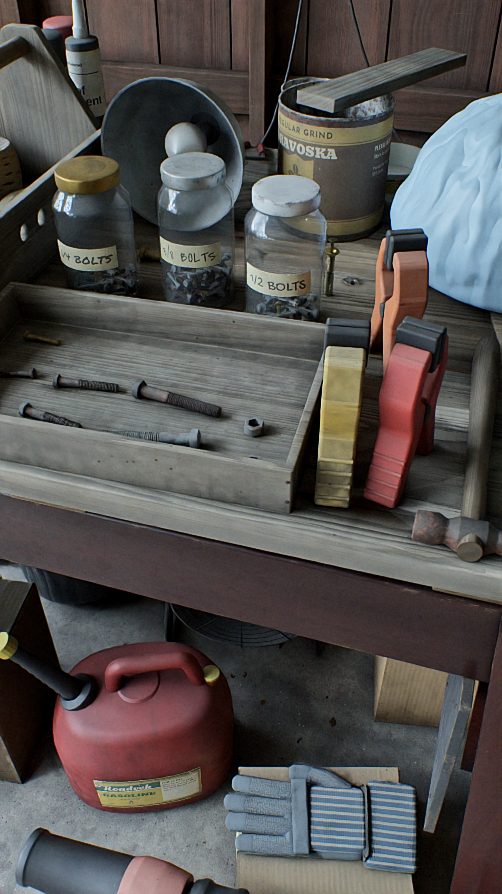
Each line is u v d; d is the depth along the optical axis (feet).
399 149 4.275
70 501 2.593
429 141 3.261
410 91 5.837
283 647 4.831
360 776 3.815
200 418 2.716
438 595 2.424
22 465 2.594
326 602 2.606
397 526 2.379
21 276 3.325
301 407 2.755
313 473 2.553
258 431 2.629
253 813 3.642
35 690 4.233
